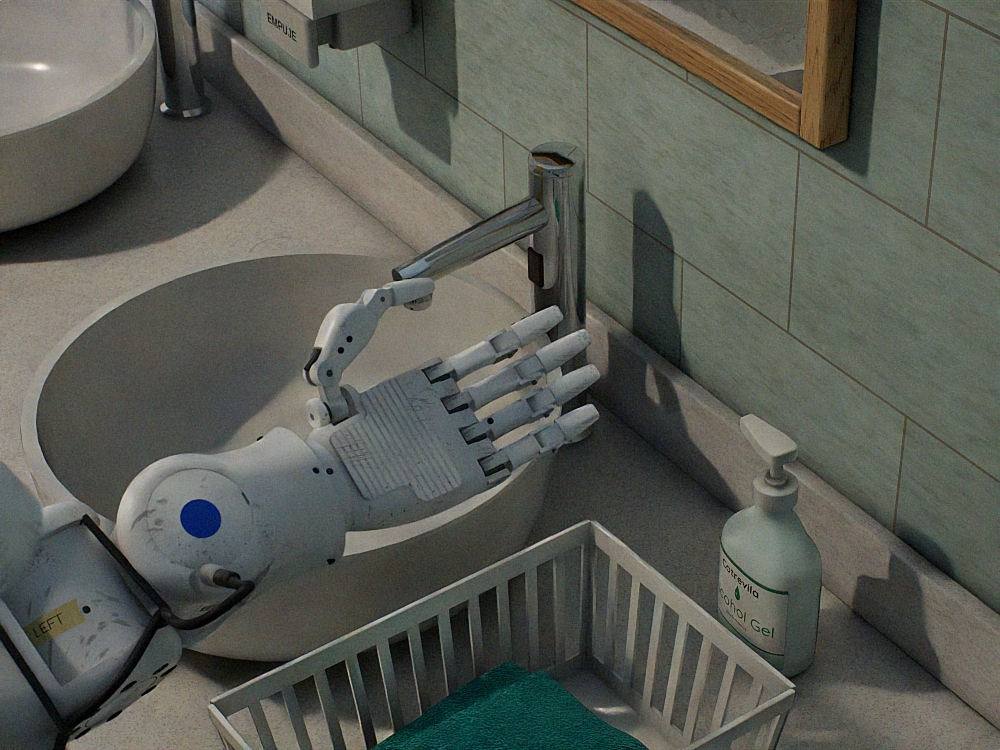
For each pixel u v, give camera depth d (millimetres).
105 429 1613
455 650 1481
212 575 990
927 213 1302
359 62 1932
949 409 1352
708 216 1518
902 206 1321
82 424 1586
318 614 1385
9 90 2169
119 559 1002
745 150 1449
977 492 1356
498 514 1416
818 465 1506
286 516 1034
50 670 981
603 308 1698
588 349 1708
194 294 1654
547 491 1509
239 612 1382
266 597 1369
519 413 1146
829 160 1370
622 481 1636
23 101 2151
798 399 1499
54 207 1934
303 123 2049
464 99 1779
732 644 1308
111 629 987
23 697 961
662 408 1637
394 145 1929
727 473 1586
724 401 1587
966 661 1402
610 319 1682
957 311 1310
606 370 1694
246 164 2078
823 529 1498
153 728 1424
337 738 1343
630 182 1594
